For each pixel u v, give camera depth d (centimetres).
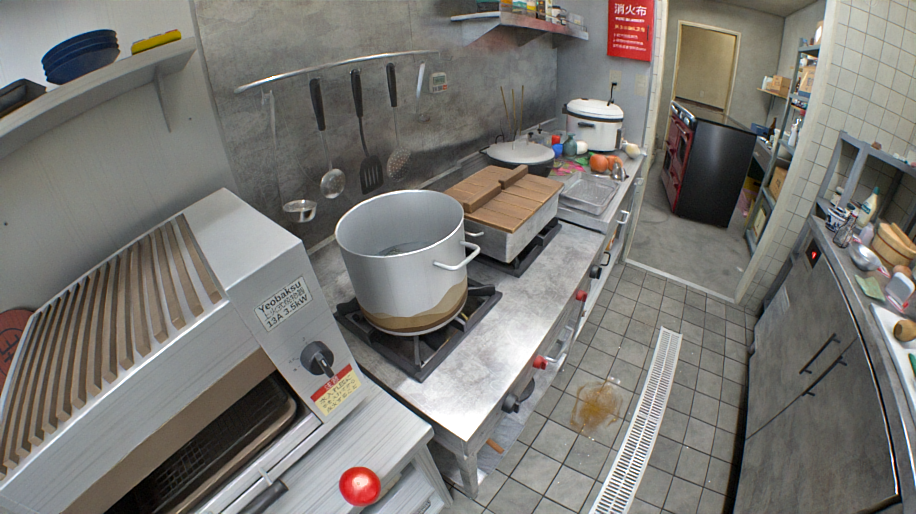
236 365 27.3
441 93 97.2
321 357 33.6
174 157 43.0
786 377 72.7
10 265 18.7
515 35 117.1
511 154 107.2
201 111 44.3
